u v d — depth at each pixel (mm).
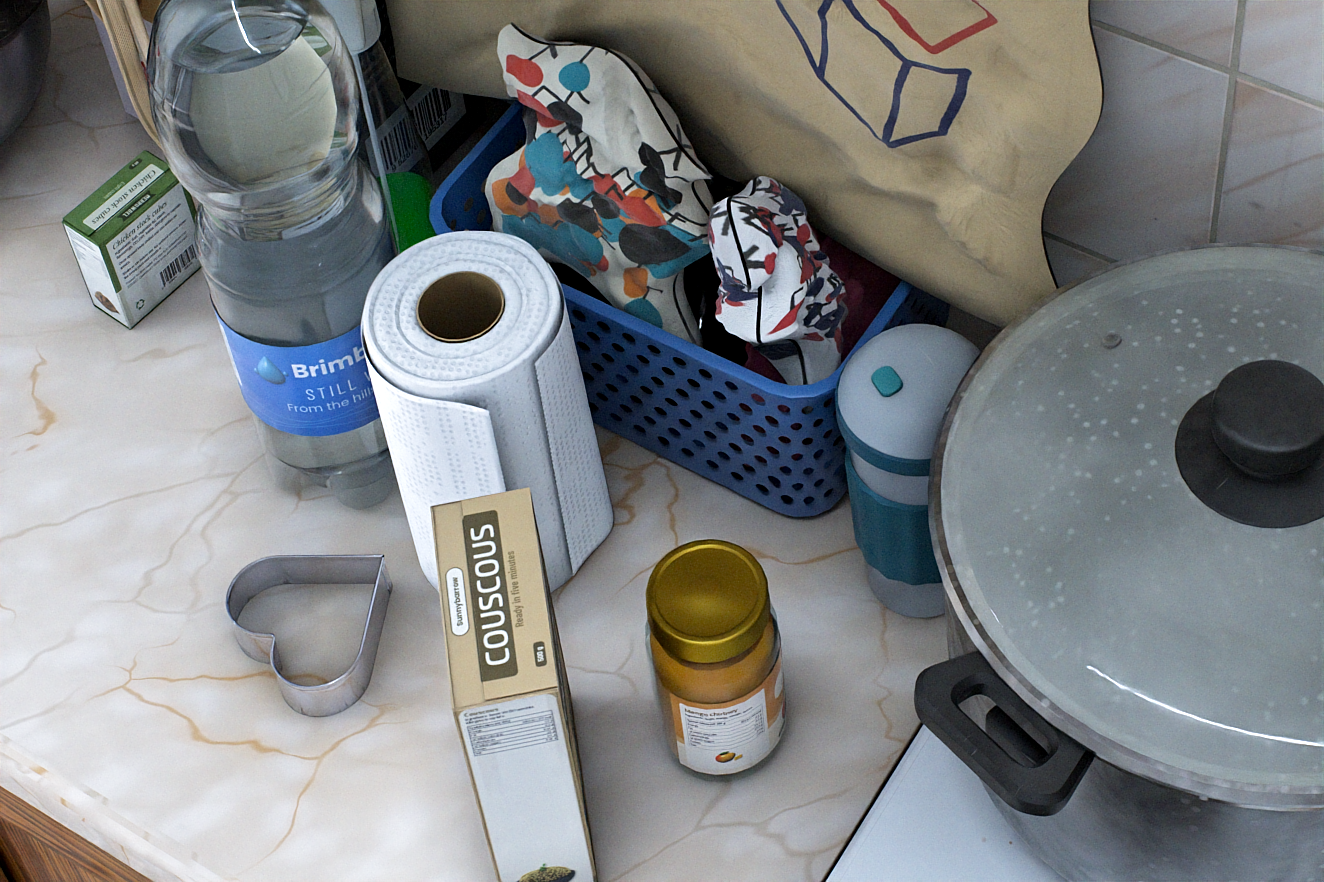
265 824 1205
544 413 1181
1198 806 974
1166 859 1016
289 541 1313
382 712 1240
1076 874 1071
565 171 1203
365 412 1264
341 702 1238
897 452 1137
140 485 1345
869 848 1125
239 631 1254
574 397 1204
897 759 1200
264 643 1251
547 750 1074
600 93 1183
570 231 1223
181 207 1407
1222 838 988
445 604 1074
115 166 1504
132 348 1409
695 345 1209
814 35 1142
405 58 1355
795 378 1222
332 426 1263
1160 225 1257
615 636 1258
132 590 1301
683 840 1181
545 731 1063
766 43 1165
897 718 1214
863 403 1144
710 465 1320
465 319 1212
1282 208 1200
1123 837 1019
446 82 1335
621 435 1332
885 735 1208
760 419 1226
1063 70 1105
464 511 1104
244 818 1208
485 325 1214
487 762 1073
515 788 1091
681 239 1195
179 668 1267
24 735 1249
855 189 1191
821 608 1258
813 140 1192
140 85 1414
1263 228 1216
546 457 1205
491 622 1065
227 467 1348
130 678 1266
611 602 1271
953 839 1124
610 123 1182
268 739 1236
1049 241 1315
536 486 1213
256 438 1360
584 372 1357
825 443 1235
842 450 1319
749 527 1294
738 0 1161
